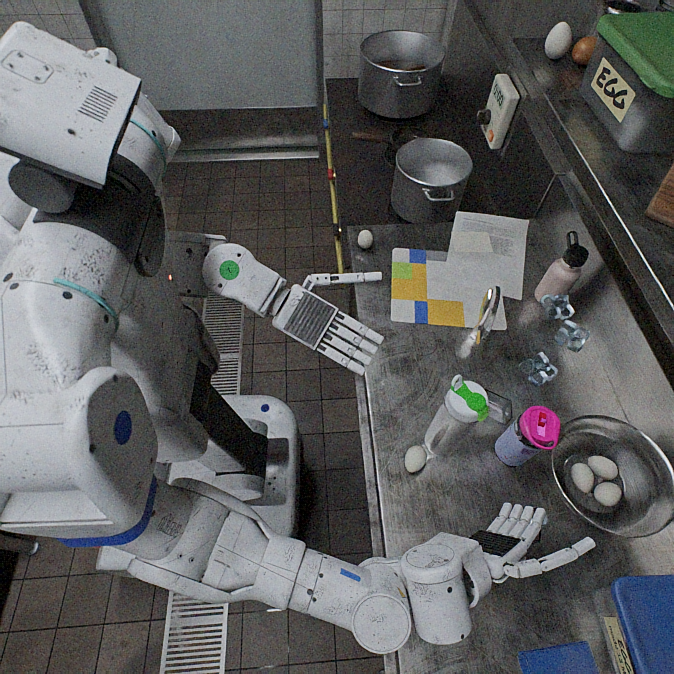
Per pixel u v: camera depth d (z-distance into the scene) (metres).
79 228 0.395
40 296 0.349
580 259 0.974
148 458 0.421
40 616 1.407
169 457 0.811
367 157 1.726
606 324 0.999
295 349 1.963
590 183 0.619
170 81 2.373
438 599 0.544
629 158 0.634
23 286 0.350
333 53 2.192
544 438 0.748
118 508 0.372
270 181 2.590
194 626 1.398
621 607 0.669
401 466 0.886
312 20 2.176
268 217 2.424
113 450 0.360
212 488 0.567
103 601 1.432
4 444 0.327
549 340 1.056
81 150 0.326
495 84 0.844
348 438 1.743
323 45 2.157
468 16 1.706
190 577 0.522
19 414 0.332
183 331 0.681
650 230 0.553
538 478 0.877
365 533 1.554
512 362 1.022
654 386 0.866
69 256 0.377
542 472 0.883
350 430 1.761
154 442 0.435
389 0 2.016
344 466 1.682
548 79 0.751
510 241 1.234
